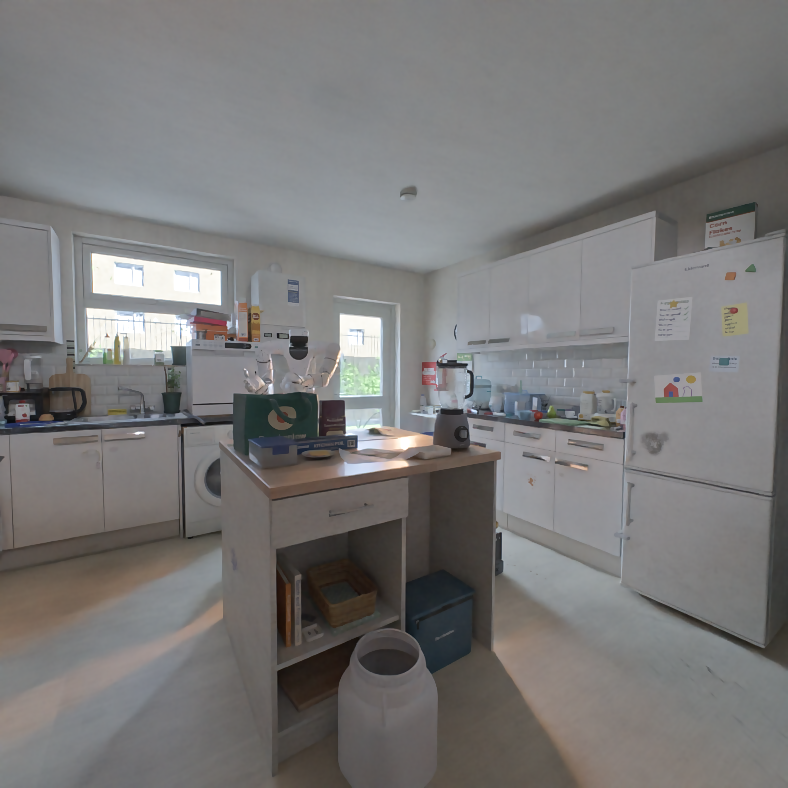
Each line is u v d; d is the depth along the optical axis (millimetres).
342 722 1144
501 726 1325
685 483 1881
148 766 1185
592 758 1215
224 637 1767
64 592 2124
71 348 2878
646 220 2319
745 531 1693
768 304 1616
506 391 3628
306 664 1423
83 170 2318
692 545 1861
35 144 2057
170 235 3206
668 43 1416
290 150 2103
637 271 2043
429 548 2036
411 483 1953
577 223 3017
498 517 3095
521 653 1673
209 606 2002
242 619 1490
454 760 1207
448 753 1229
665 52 1455
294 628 1246
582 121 1853
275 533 1108
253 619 1326
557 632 1810
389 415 4679
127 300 3161
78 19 1330
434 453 1486
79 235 2950
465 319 3652
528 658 1643
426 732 1114
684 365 1873
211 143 2042
